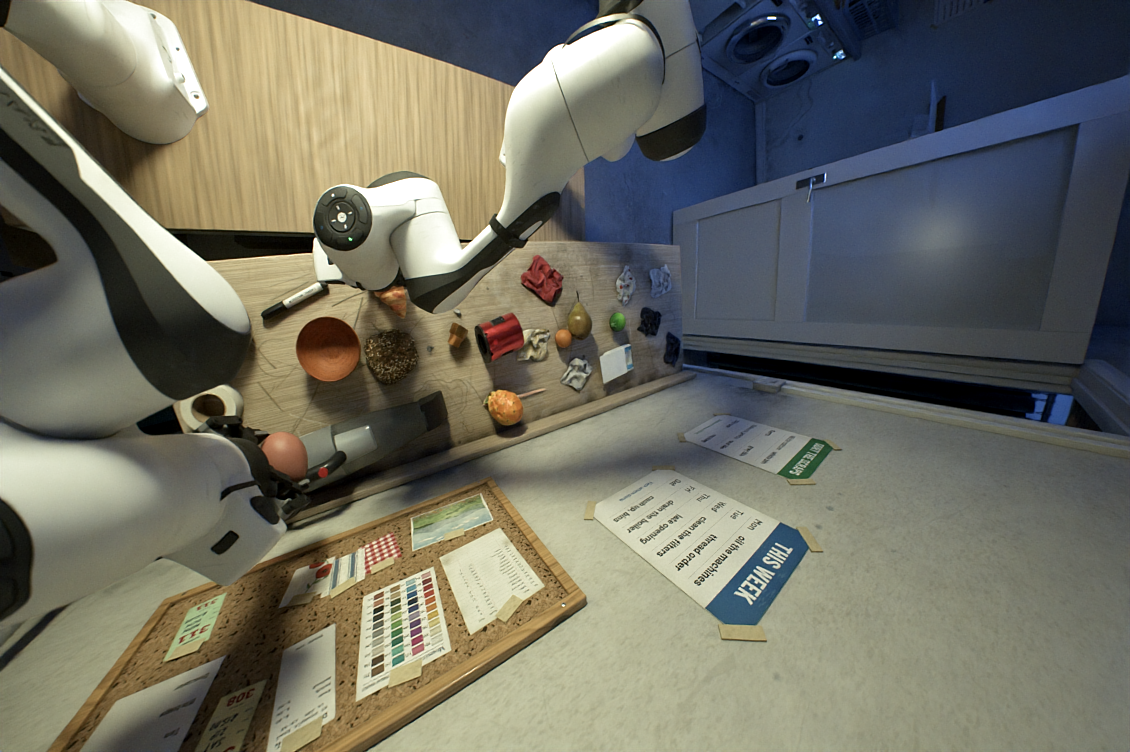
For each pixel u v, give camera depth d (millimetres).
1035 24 1368
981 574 299
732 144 2657
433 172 757
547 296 868
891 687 227
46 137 115
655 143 385
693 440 728
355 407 653
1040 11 1341
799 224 1583
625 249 1018
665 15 293
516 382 871
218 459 224
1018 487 409
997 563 306
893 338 1294
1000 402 1170
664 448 715
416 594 378
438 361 743
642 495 554
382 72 651
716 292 2107
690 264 2246
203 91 490
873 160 1263
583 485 611
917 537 365
